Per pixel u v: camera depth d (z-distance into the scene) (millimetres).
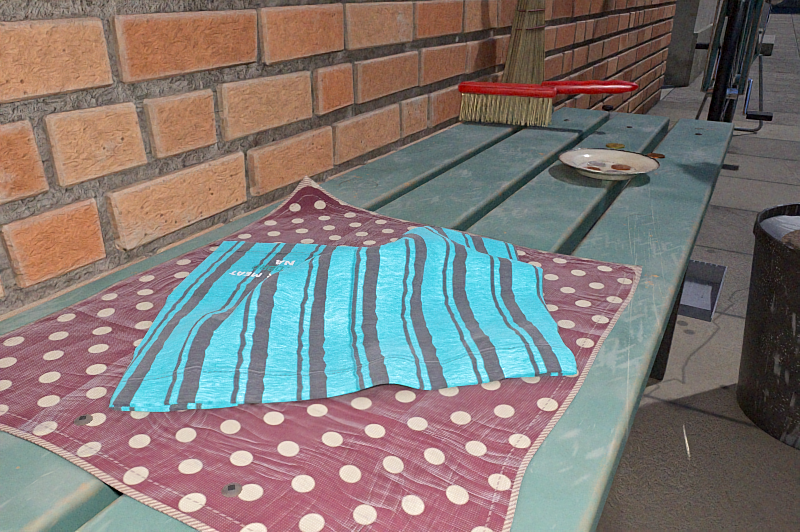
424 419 339
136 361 380
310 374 369
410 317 429
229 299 455
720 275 1509
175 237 708
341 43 891
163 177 665
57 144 556
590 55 2151
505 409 346
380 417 340
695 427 1028
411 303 439
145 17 604
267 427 331
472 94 1057
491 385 368
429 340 404
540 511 281
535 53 1399
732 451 976
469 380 367
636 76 3001
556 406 349
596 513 288
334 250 538
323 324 414
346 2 896
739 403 1072
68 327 424
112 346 403
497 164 815
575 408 349
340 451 315
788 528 838
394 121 1069
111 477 297
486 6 1306
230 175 749
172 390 349
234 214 785
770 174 2400
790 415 962
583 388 367
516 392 361
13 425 331
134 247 648
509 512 278
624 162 800
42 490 290
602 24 2198
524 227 607
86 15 563
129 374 368
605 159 812
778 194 2172
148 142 650
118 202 619
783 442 988
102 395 356
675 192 712
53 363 385
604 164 794
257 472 301
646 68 3218
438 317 431
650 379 1151
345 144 952
